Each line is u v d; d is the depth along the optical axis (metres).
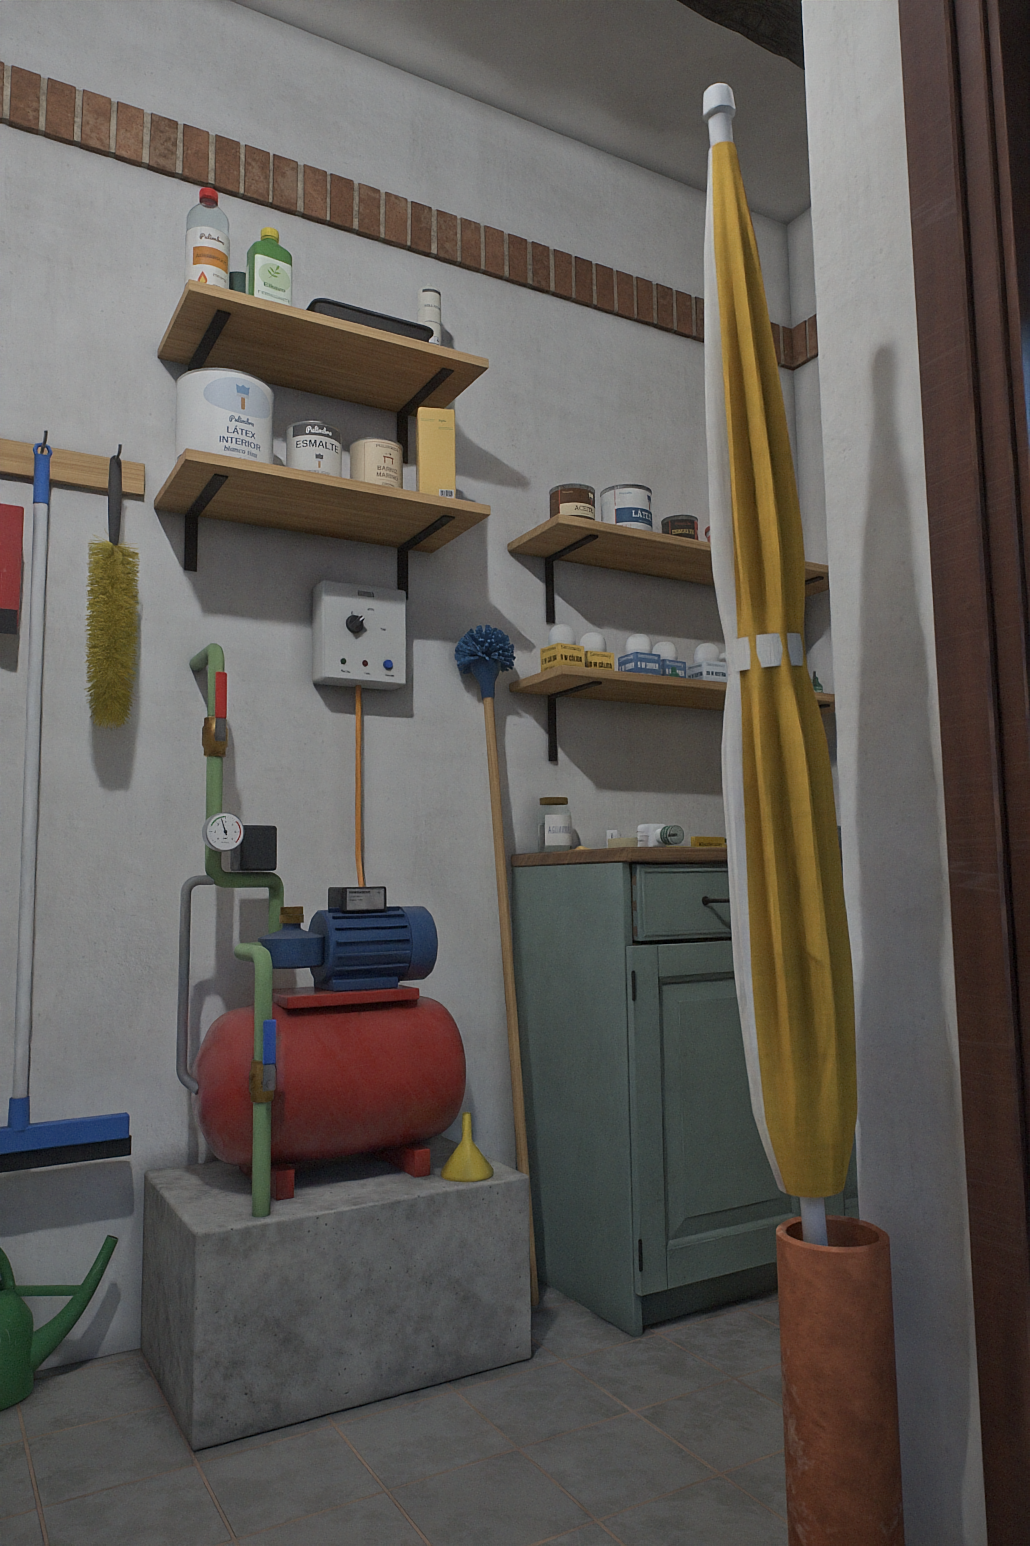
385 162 2.320
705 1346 1.809
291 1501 1.370
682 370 2.697
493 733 2.205
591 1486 1.394
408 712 2.214
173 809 1.954
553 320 2.507
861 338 1.139
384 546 2.225
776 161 2.687
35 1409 1.624
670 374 2.676
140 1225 1.854
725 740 1.019
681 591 2.622
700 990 1.981
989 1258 0.943
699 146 2.628
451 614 2.289
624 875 1.938
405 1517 1.332
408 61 2.343
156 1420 1.585
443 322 2.353
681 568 2.516
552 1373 1.718
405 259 2.321
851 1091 0.966
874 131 1.136
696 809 2.576
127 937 1.891
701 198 2.793
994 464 0.986
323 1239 1.613
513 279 2.441
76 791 1.873
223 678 1.829
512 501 2.397
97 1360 1.791
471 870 2.251
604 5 2.201
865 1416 0.935
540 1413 1.589
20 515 1.780
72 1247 1.797
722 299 0.997
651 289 2.645
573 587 2.458
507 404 2.417
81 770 1.881
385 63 2.346
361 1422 1.570
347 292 2.241
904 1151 1.047
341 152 2.268
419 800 2.206
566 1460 1.458
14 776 1.825
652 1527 1.304
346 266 2.246
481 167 2.448
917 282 1.057
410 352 2.014
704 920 1.998
